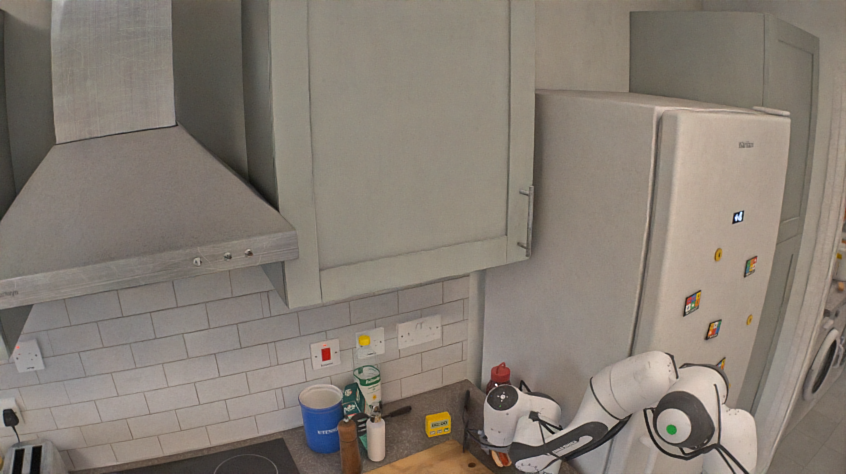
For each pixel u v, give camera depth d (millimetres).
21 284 644
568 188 1238
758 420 1932
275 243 839
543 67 1584
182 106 1131
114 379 1197
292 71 913
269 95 925
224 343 1329
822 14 1408
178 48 1086
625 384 926
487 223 1222
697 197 1004
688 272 1058
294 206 987
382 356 1579
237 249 811
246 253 816
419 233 1143
